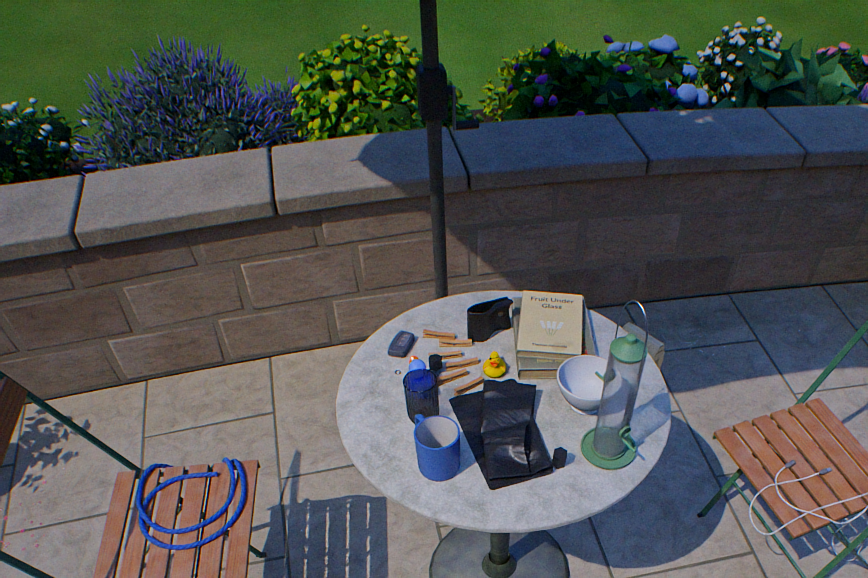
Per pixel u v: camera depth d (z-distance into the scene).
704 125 2.376
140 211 1.986
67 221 1.956
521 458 1.364
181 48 2.356
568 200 2.320
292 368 2.519
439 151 1.723
